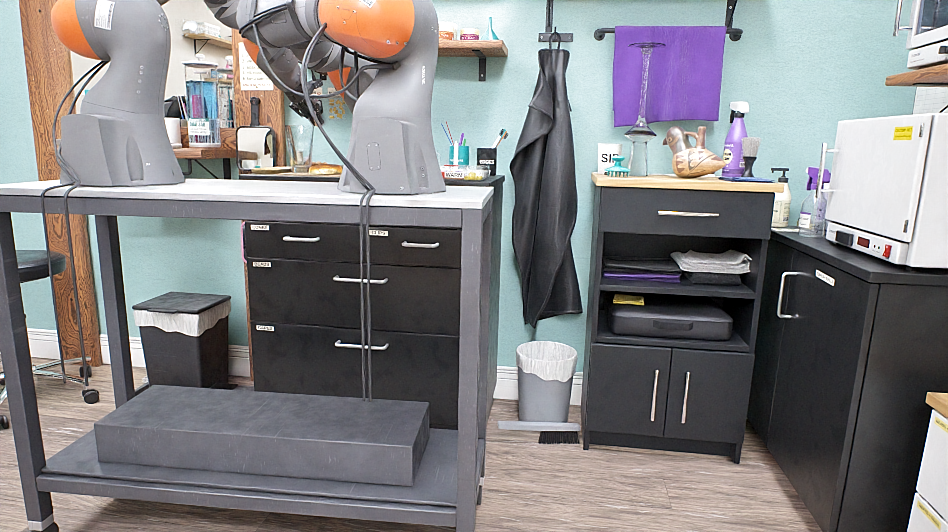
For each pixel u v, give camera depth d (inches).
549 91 77.31
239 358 97.83
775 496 67.72
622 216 69.99
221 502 52.12
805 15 75.92
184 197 46.61
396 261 71.91
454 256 70.70
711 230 68.78
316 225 72.54
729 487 69.43
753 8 76.68
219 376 91.59
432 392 74.66
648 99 77.51
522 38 81.75
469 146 82.86
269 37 55.83
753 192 67.26
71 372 98.28
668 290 71.69
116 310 63.92
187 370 86.76
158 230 96.03
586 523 62.29
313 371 76.60
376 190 47.27
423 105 49.52
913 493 53.59
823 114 77.94
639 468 73.27
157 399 60.29
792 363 66.66
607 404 74.90
